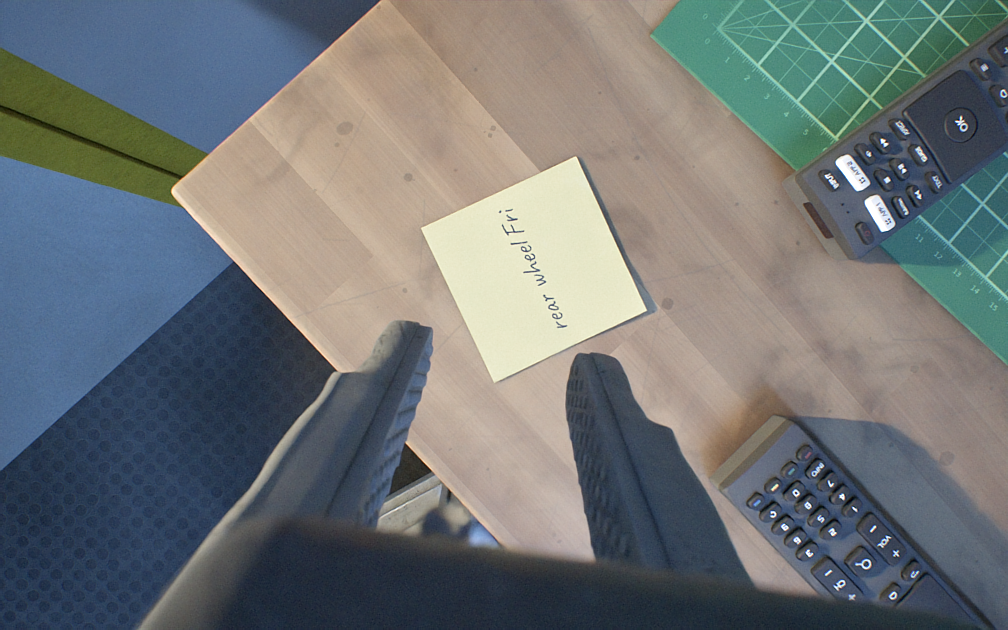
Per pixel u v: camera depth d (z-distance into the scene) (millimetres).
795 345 256
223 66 621
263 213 242
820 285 256
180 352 1119
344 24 729
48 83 489
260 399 1130
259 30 617
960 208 255
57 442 1112
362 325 246
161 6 496
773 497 238
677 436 255
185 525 1132
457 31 243
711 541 71
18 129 495
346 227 244
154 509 1127
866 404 259
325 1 661
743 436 257
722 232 253
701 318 254
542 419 251
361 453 76
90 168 603
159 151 680
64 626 1126
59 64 468
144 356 1115
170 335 1116
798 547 240
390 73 242
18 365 1103
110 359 1112
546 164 247
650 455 89
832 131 251
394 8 241
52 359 1106
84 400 1112
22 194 1092
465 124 245
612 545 80
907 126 232
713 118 251
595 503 93
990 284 257
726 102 247
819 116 250
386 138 243
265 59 667
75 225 1099
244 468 1134
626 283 250
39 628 1124
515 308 248
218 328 1121
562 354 251
